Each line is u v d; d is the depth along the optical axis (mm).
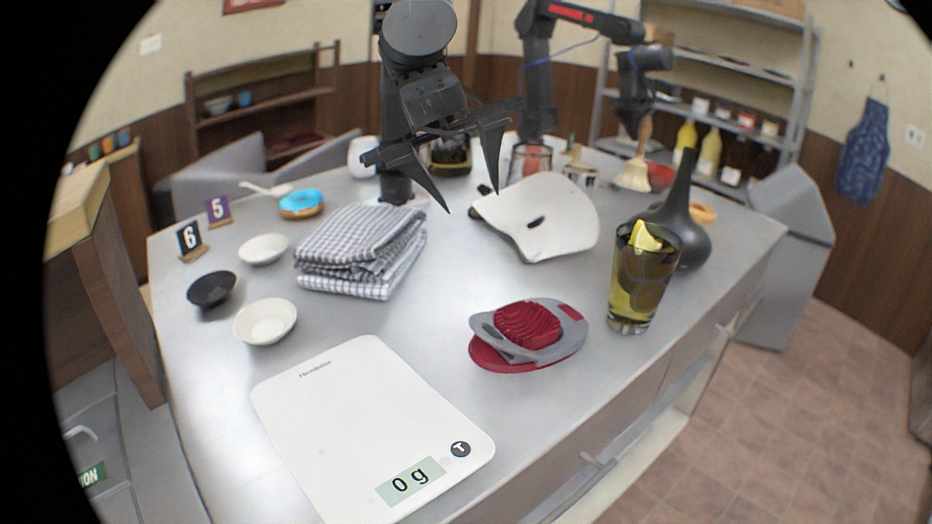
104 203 305
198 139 1997
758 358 1824
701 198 1016
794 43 1742
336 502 310
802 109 1885
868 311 2058
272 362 454
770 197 1588
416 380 438
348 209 645
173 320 486
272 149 2269
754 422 1504
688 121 2225
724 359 1807
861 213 1903
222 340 471
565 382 479
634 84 785
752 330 1845
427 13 289
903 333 1899
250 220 752
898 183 1651
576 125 3087
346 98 2668
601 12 752
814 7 1520
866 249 1953
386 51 316
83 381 346
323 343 492
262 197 848
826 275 2211
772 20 1597
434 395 424
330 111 2635
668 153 2627
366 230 596
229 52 1832
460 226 766
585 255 715
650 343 544
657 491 1256
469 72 3346
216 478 313
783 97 1966
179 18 1402
